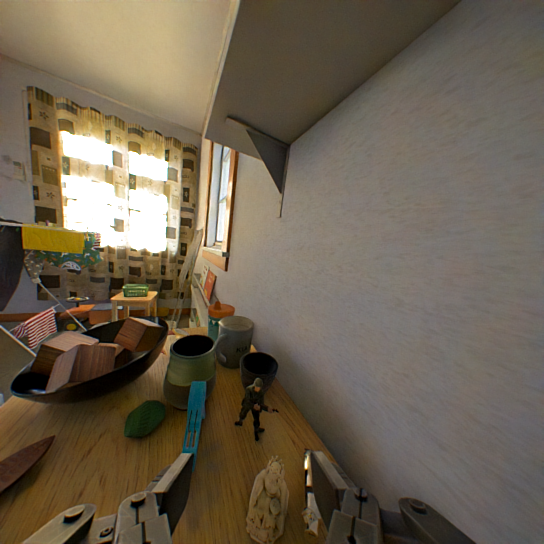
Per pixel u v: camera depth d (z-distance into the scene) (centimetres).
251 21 19.4
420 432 17.4
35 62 149.8
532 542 11.9
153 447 22.8
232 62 23.9
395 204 20.4
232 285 76.7
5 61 148.7
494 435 13.5
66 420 24.6
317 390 29.9
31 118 154.3
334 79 24.4
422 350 17.6
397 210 20.1
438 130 17.2
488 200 14.2
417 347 18.0
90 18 113.4
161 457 21.8
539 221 12.2
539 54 12.5
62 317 173.1
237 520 17.6
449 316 16.0
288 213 40.1
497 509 13.2
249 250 60.6
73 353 23.3
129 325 32.5
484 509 13.8
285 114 31.7
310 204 33.5
